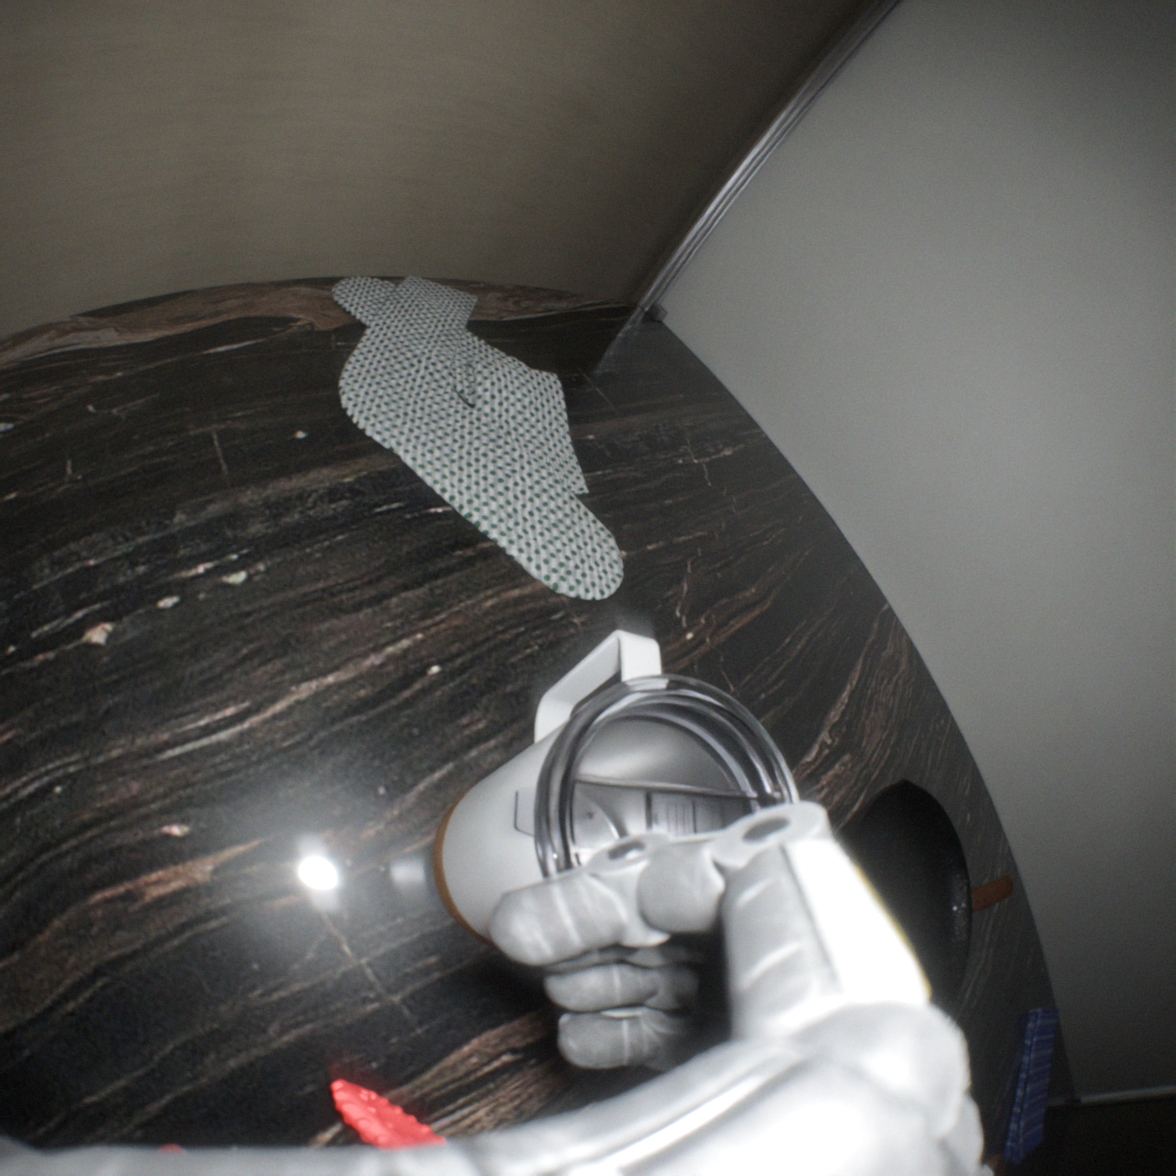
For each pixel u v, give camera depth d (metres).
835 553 0.523
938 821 0.333
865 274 0.440
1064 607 0.364
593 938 0.057
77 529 0.180
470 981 0.173
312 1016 0.133
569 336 0.504
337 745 0.208
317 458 0.282
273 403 0.286
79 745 0.139
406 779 0.215
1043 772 0.394
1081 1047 0.246
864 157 0.373
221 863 0.153
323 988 0.144
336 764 0.203
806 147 0.416
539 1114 0.140
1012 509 0.396
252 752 0.186
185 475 0.231
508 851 0.131
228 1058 0.101
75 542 0.177
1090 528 0.325
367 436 0.309
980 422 0.400
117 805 0.138
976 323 0.367
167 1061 0.084
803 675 0.383
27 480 0.168
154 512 0.211
